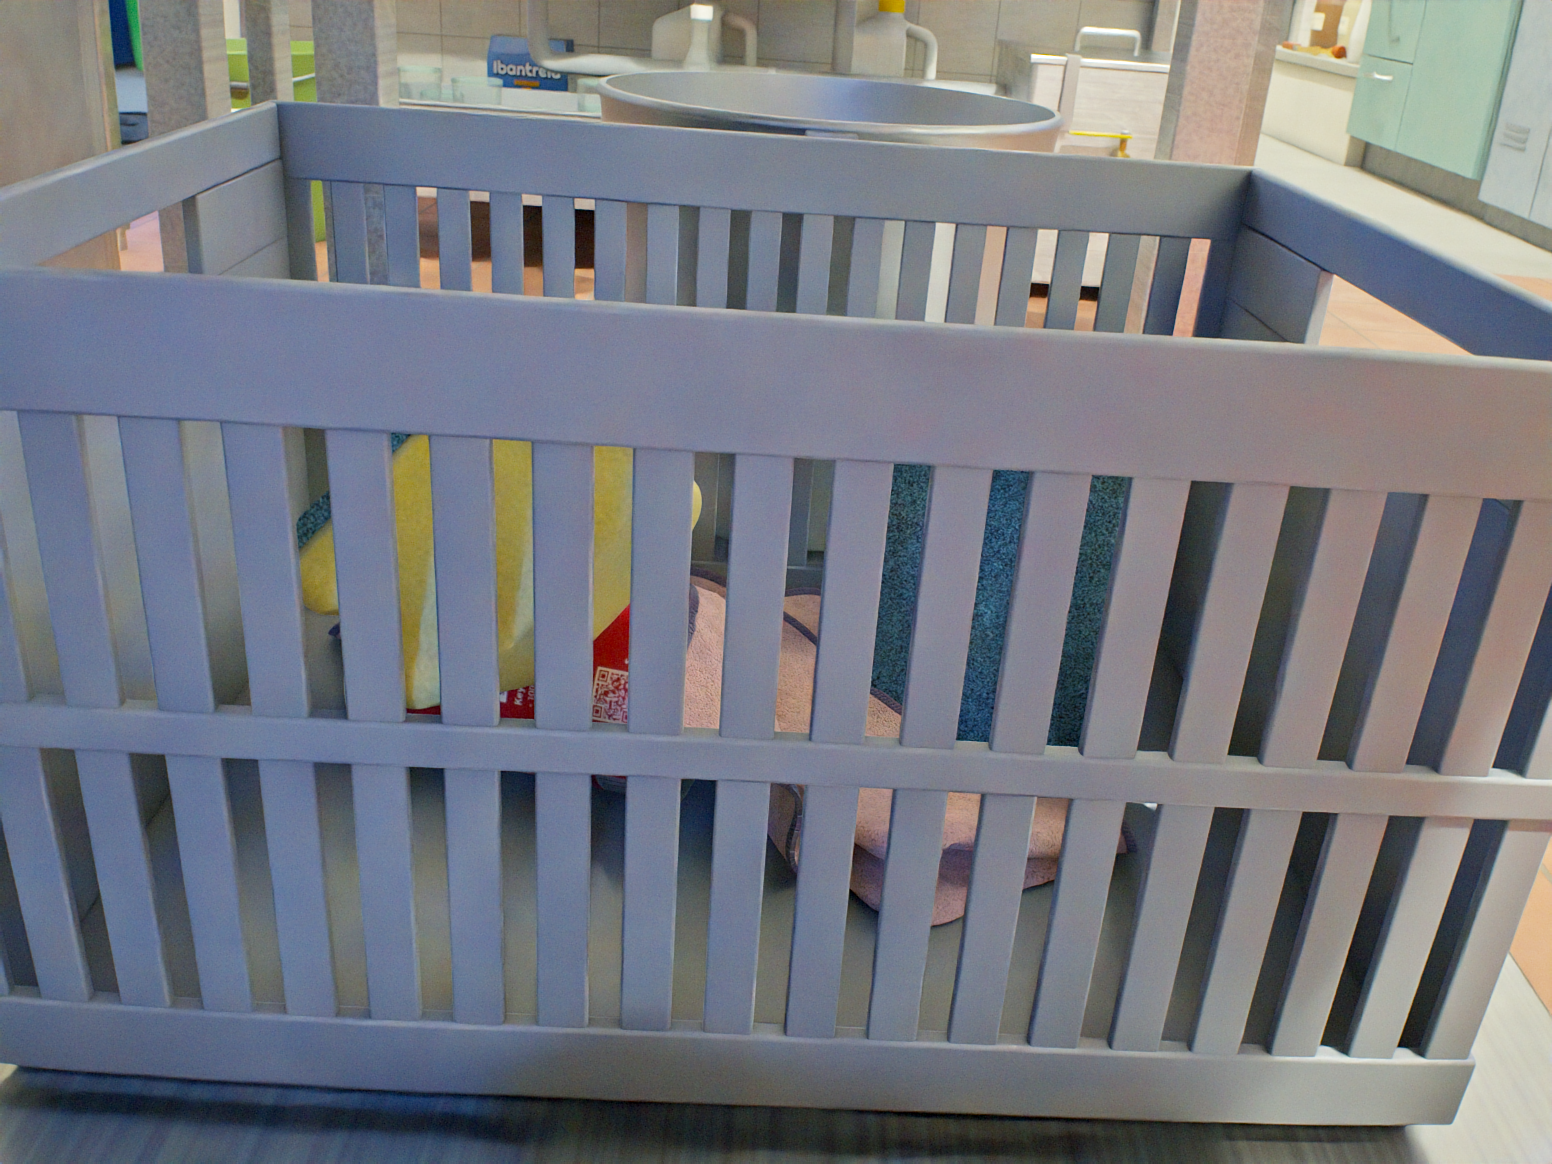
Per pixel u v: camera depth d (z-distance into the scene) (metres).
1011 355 0.274
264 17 0.818
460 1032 0.345
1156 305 0.570
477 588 0.295
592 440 0.280
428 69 2.596
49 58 0.712
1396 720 0.312
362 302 0.268
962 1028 0.349
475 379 0.274
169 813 0.449
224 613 0.505
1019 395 0.278
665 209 0.550
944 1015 0.388
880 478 0.286
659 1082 0.353
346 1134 0.349
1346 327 2.172
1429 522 0.292
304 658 0.302
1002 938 0.337
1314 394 0.279
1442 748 0.317
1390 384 0.278
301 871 0.325
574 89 2.483
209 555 0.487
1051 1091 0.357
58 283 0.265
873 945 0.413
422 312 0.269
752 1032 0.349
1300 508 0.479
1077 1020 0.348
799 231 0.624
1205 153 0.822
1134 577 0.296
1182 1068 0.354
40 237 0.355
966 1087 0.356
